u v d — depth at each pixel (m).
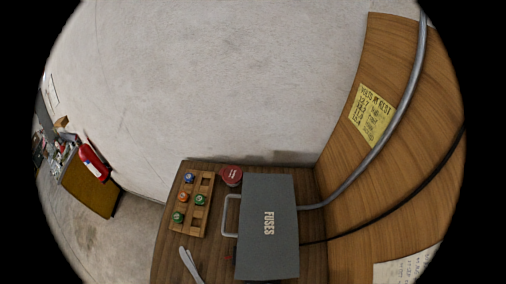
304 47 0.250
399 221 0.098
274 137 0.450
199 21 0.216
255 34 0.241
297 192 0.447
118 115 0.401
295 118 0.392
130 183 0.949
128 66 0.269
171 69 0.297
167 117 0.410
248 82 0.326
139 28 0.196
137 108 0.382
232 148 0.497
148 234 0.914
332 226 0.308
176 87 0.336
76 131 0.498
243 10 0.201
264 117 0.398
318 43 0.237
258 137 0.453
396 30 0.078
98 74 0.256
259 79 0.319
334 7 0.162
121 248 0.682
